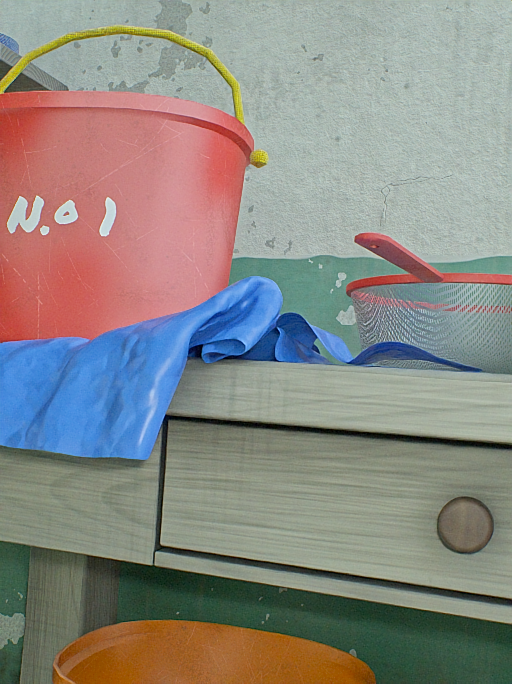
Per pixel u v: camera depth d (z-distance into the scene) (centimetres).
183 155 75.9
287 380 48.4
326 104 107.9
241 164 84.4
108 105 74.2
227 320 53.1
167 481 58.8
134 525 59.6
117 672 87.8
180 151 75.8
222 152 79.1
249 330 48.9
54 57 124.6
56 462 62.4
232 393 49.6
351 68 106.9
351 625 102.1
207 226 78.5
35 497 62.9
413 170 103.0
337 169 106.7
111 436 47.1
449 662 97.5
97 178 74.9
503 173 98.9
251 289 52.0
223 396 49.9
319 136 107.9
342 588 53.6
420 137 102.9
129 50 119.7
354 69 106.7
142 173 75.0
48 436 49.2
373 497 53.3
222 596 108.7
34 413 51.7
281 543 55.4
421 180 102.5
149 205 75.1
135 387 47.5
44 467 62.8
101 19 121.9
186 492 58.2
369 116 105.6
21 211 76.5
